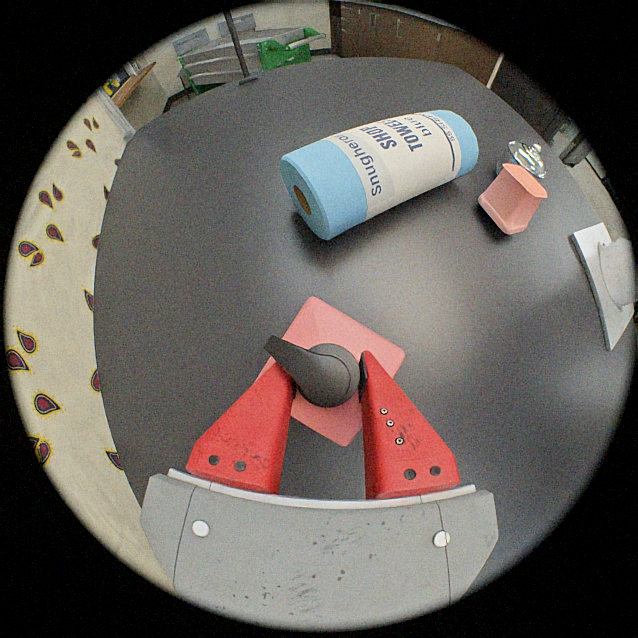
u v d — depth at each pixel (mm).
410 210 305
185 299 300
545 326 257
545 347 251
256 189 329
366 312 281
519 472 215
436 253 290
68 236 254
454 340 267
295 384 123
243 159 348
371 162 201
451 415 248
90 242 322
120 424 268
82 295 290
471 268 283
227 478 62
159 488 51
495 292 274
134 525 195
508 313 267
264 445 76
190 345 286
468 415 246
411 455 72
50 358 187
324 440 254
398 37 737
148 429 265
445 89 391
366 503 65
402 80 399
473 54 585
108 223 356
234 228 317
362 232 302
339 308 284
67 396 201
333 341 146
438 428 246
